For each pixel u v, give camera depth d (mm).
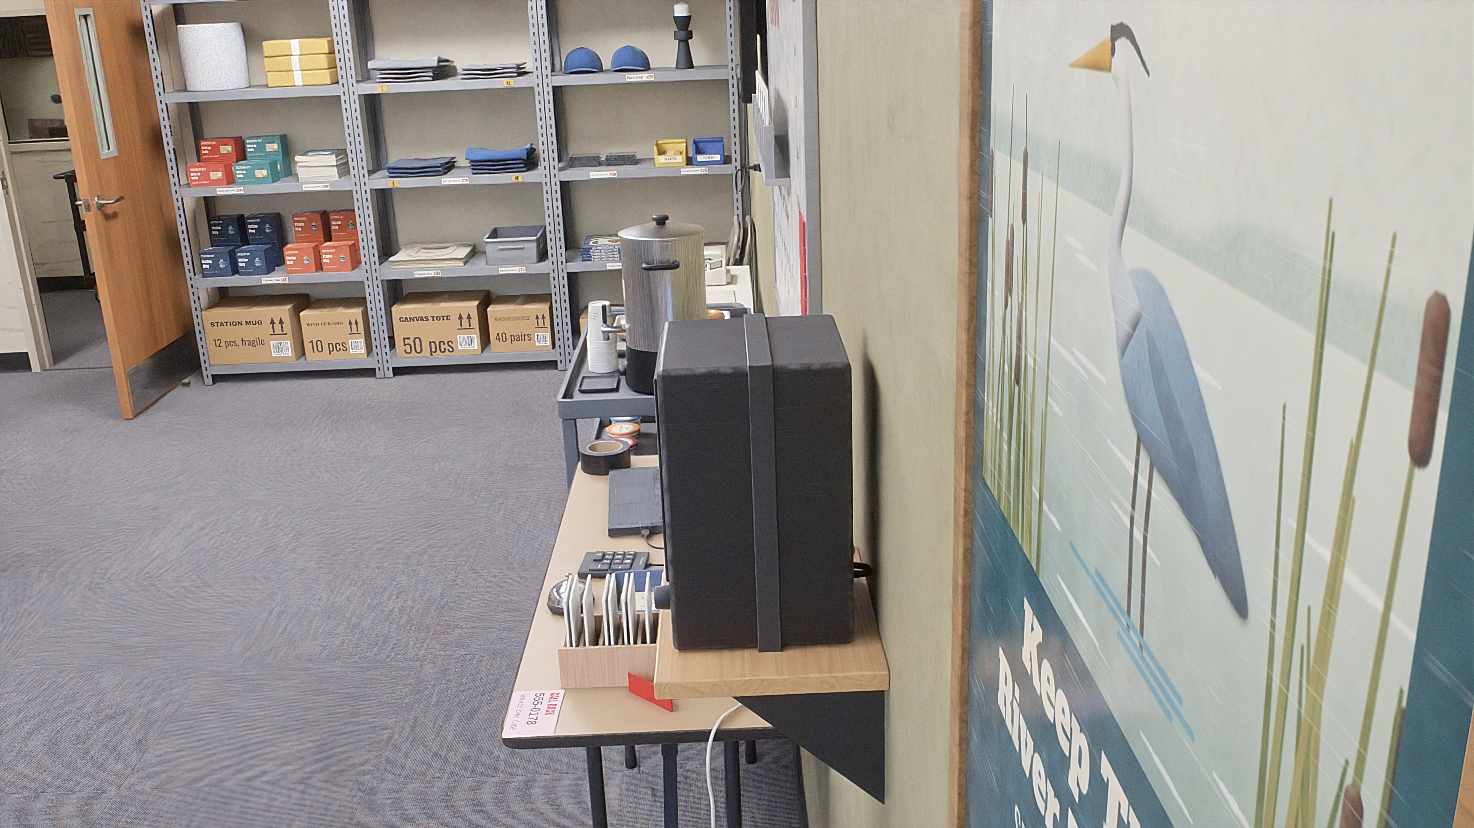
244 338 6308
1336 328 246
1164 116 337
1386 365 227
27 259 6611
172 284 6348
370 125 6357
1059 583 469
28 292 6639
